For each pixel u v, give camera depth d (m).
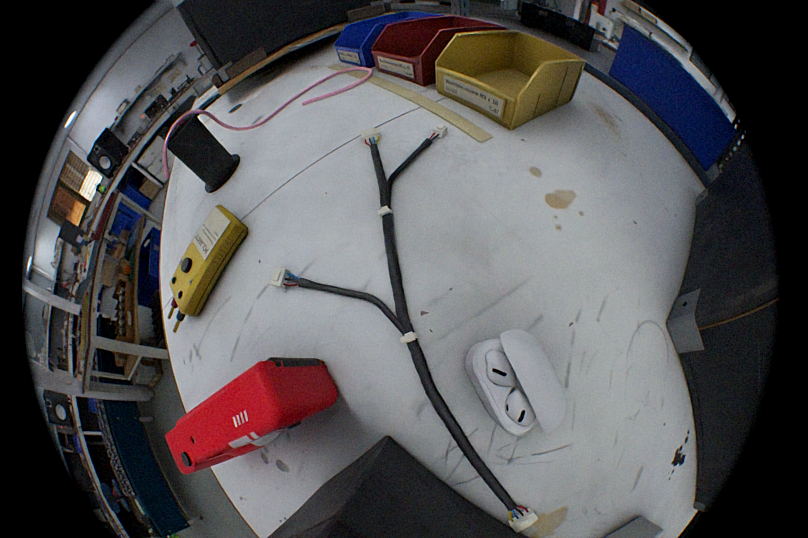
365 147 0.185
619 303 0.121
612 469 0.086
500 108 0.158
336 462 0.119
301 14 0.200
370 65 0.241
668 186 0.137
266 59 0.252
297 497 0.112
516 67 0.203
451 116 0.185
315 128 0.208
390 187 0.162
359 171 0.177
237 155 0.218
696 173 0.135
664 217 0.129
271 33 0.209
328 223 0.166
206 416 0.074
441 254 0.148
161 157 1.503
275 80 0.303
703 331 0.063
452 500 0.091
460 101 0.190
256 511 0.108
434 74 0.198
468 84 0.160
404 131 0.186
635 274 0.123
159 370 1.018
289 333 0.146
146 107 1.005
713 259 0.064
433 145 0.176
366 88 0.224
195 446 0.070
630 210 0.137
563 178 0.153
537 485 0.097
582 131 0.168
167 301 0.176
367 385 0.131
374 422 0.125
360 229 0.160
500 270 0.140
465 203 0.156
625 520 0.058
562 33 0.256
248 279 0.163
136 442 0.624
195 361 0.151
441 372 0.128
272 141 0.216
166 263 0.194
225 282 0.167
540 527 0.084
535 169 0.158
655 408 0.090
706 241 0.081
